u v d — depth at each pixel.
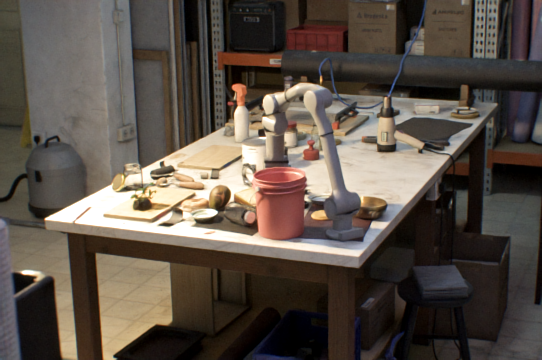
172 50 6.447
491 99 6.378
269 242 3.219
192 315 4.041
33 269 5.352
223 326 4.097
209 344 3.971
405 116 4.964
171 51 6.451
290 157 4.239
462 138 4.510
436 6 6.352
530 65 4.937
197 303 4.014
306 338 3.796
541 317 4.649
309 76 5.368
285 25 7.048
